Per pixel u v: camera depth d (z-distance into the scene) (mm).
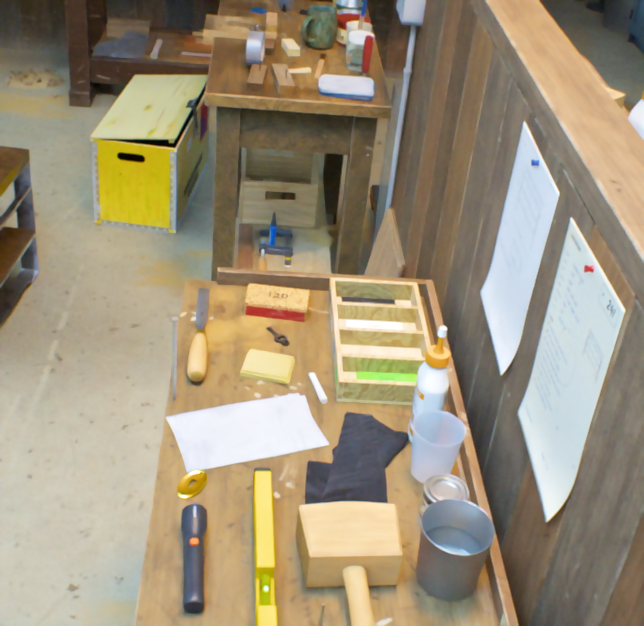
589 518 1040
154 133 3297
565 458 1125
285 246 3091
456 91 1842
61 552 2224
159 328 2987
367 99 2547
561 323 1162
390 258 2401
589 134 1183
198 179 3795
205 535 1251
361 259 3448
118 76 4313
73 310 3025
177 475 1336
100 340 2909
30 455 2476
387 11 4820
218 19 2951
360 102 2543
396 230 2457
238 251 3021
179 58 4357
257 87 2531
